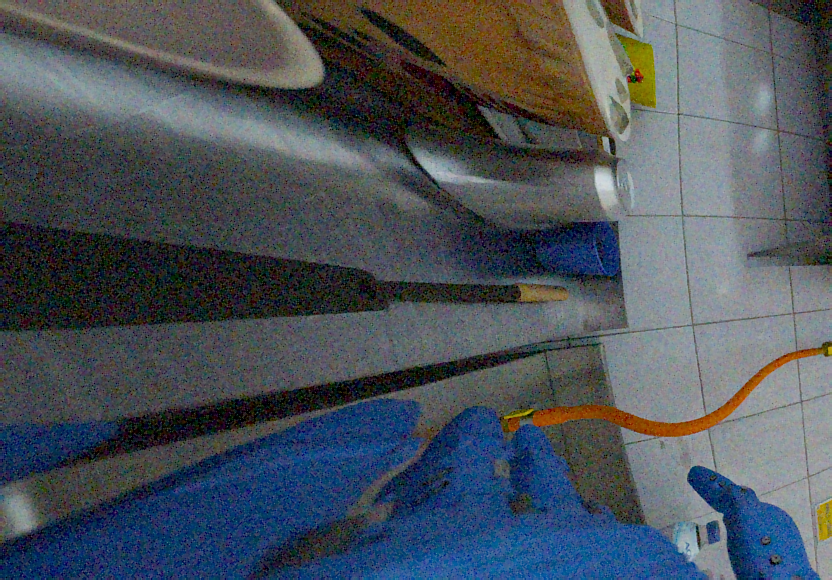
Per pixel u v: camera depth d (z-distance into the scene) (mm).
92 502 104
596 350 300
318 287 96
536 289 177
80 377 79
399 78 126
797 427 473
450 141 125
